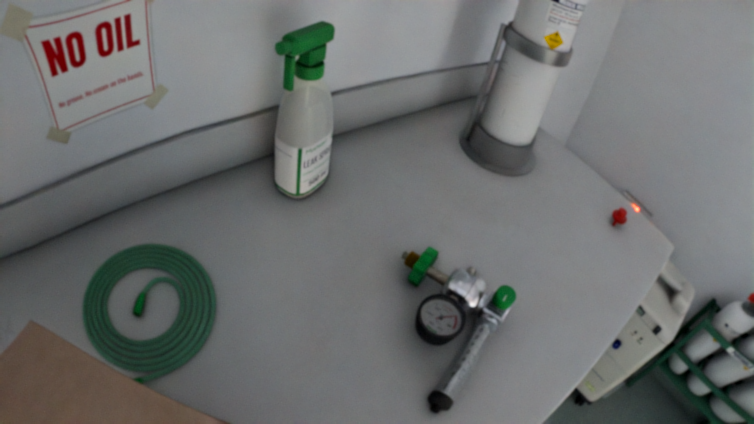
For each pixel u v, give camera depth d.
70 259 0.440
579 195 0.712
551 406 0.420
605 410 1.280
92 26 0.347
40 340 0.186
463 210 0.631
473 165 0.715
